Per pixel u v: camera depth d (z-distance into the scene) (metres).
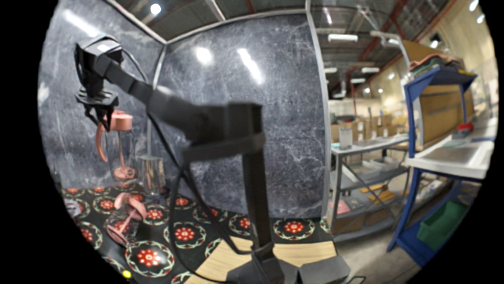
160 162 0.470
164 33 5.623
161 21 4.653
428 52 0.655
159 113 0.087
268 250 0.101
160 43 0.770
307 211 0.419
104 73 0.074
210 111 0.110
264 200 0.129
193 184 0.083
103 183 0.195
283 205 0.446
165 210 0.330
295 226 0.358
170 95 0.092
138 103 0.598
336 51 8.196
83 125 0.172
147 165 0.389
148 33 0.632
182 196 0.510
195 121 0.096
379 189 0.797
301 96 0.548
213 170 0.536
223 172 0.527
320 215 0.401
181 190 0.534
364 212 0.572
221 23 0.721
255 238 0.120
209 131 0.103
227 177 0.518
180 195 0.514
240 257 0.180
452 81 0.300
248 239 0.283
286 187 0.467
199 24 5.609
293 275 0.086
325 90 0.518
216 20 5.588
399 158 2.128
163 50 0.799
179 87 0.687
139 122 0.593
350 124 2.281
